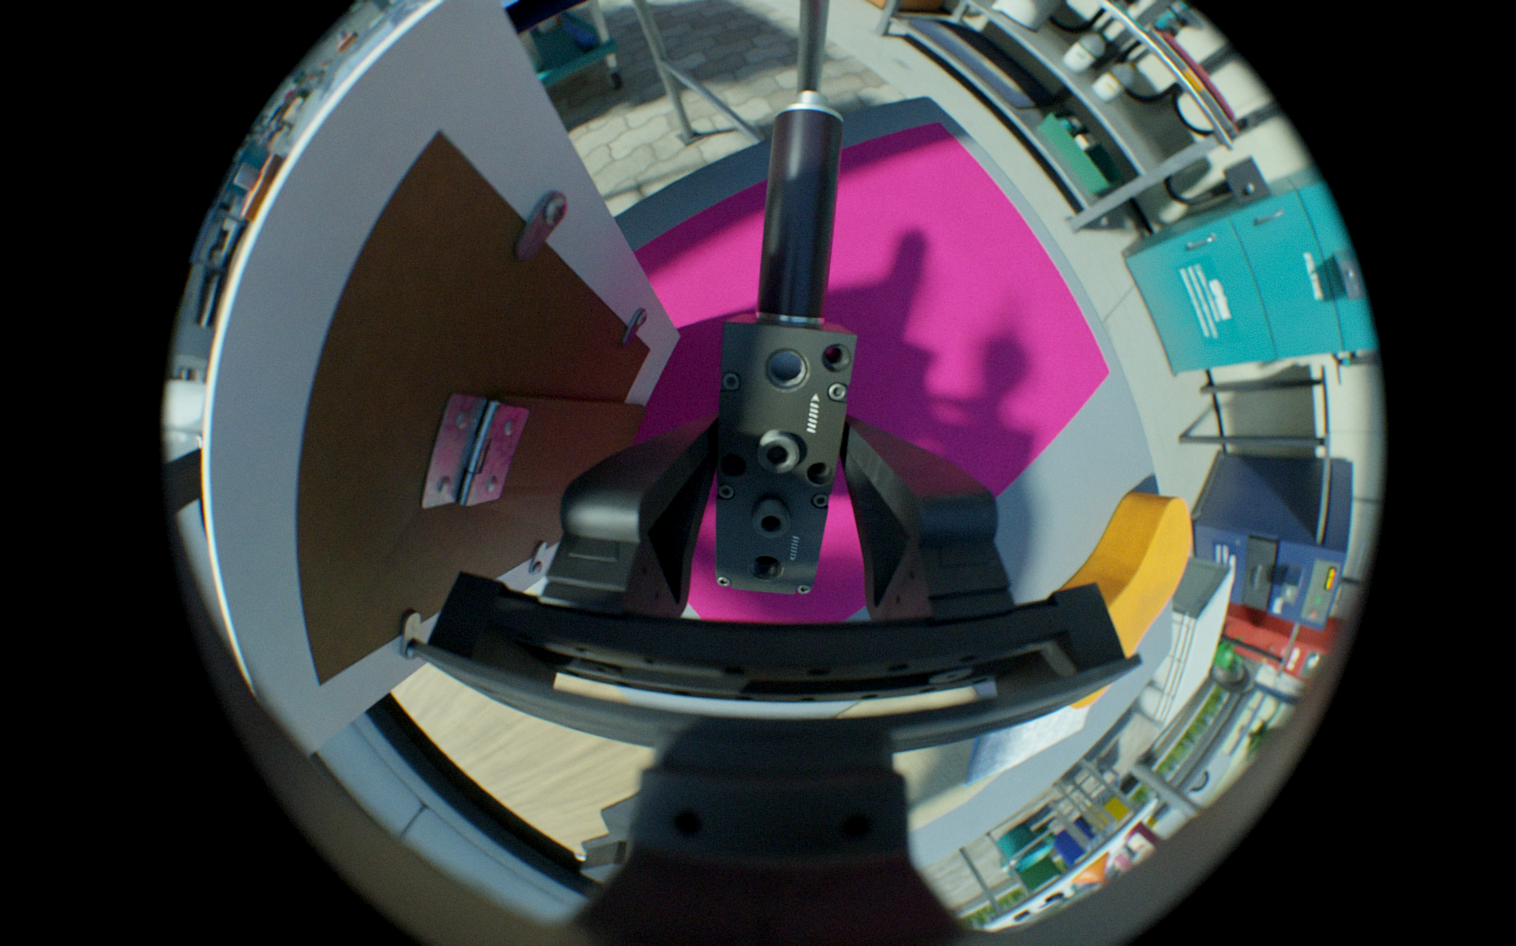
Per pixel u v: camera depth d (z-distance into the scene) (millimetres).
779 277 119
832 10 837
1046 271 254
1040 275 253
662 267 227
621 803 279
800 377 117
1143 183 542
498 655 58
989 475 250
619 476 82
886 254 240
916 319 243
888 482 90
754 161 231
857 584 243
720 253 230
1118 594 203
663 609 89
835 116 96
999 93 773
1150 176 499
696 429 118
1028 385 252
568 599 63
